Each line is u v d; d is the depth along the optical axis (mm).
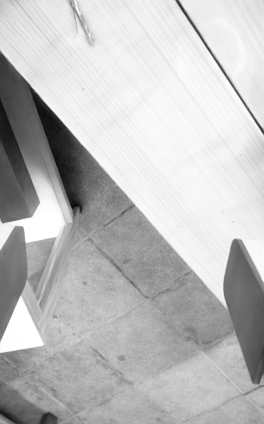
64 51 343
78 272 1422
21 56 345
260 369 89
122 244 1363
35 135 1049
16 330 742
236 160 386
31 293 757
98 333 1558
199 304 1480
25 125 1026
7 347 764
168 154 384
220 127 371
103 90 357
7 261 100
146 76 351
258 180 395
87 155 1215
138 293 1460
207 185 398
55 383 1700
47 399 1749
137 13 328
